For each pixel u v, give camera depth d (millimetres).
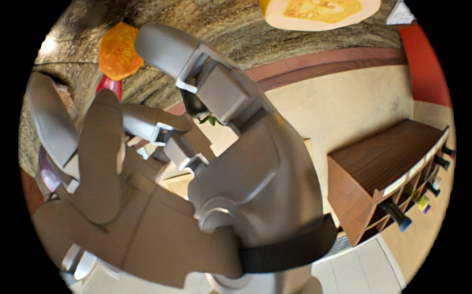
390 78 220
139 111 68
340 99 308
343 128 338
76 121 157
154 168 111
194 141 90
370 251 441
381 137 274
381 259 309
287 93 334
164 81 322
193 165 104
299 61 292
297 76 306
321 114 338
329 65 273
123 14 56
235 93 54
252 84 60
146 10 73
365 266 369
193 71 66
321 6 74
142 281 732
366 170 219
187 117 98
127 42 73
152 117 74
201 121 271
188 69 54
